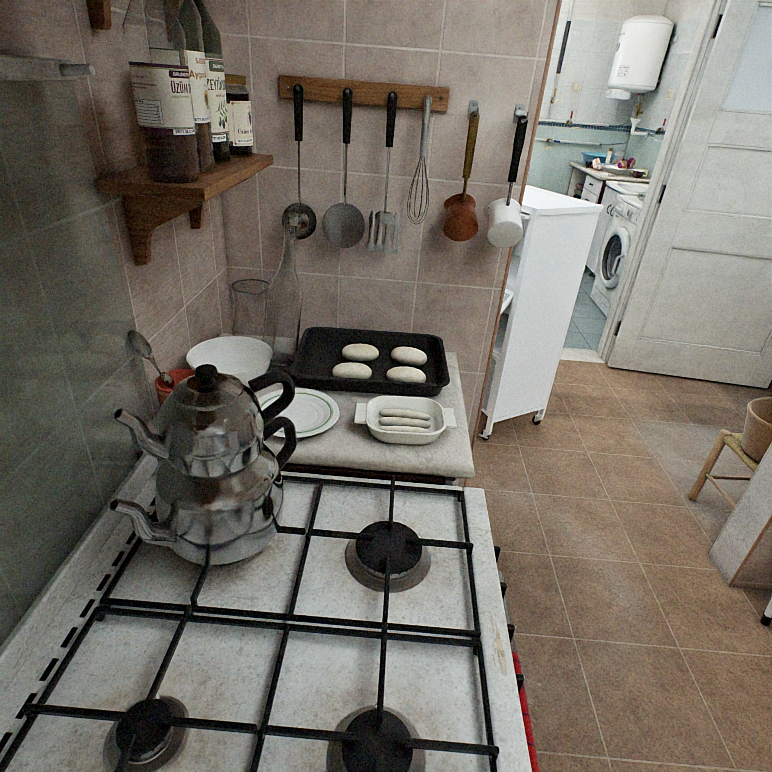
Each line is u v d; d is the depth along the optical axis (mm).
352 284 1327
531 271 2055
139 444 606
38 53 601
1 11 543
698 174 2657
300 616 655
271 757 536
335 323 1385
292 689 596
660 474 2358
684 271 2903
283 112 1133
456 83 1088
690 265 2882
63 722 550
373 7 1029
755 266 2826
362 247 1276
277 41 1066
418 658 639
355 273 1311
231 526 653
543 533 1990
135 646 628
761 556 1745
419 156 1164
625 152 5342
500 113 1112
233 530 657
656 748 1353
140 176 768
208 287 1203
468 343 1395
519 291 2076
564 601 1728
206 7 1043
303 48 1070
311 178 1200
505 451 2427
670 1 4650
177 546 674
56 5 624
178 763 525
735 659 1588
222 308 1312
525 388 2407
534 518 2057
